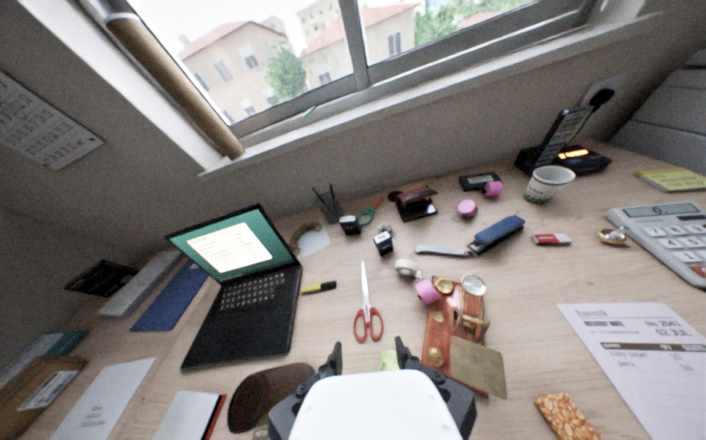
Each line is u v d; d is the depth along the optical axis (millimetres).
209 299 511
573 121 360
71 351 534
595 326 239
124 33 303
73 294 702
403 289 362
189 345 420
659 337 214
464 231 413
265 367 334
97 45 352
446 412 85
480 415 217
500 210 423
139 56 326
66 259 704
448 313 296
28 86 353
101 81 356
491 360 198
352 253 470
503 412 213
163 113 451
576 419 186
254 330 380
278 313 393
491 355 201
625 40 352
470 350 209
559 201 392
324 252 504
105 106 391
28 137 424
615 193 364
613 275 272
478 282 261
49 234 677
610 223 326
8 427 372
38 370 413
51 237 680
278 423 101
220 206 671
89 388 416
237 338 379
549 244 334
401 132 486
